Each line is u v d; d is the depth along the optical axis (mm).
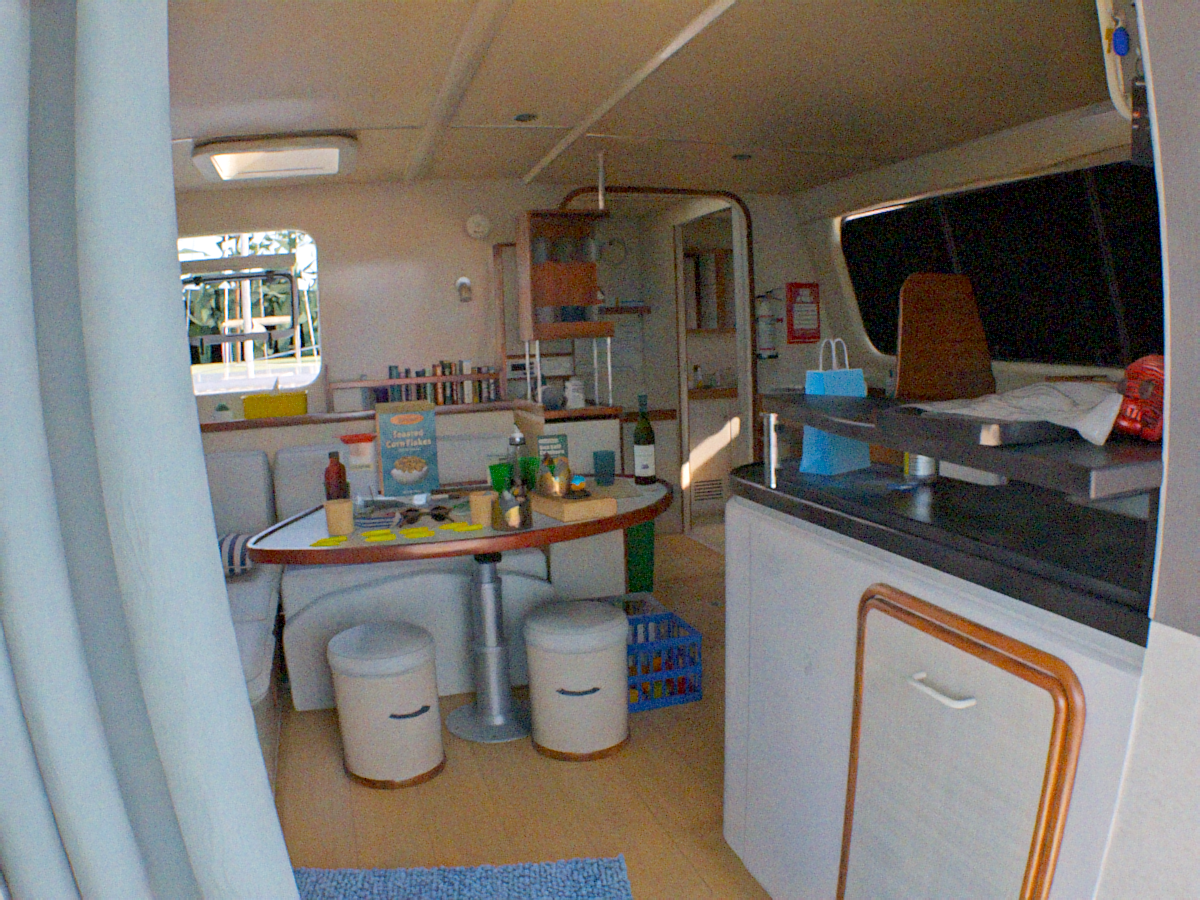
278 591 3054
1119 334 2625
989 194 2983
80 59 486
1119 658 836
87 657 658
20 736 543
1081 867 853
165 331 538
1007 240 2991
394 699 2307
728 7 1835
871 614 1274
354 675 2288
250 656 2196
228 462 3313
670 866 1930
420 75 2313
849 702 1373
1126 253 2460
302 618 2830
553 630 2459
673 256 5142
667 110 2733
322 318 3685
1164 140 701
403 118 2738
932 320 3199
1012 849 957
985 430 866
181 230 3453
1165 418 753
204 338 3527
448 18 1902
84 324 529
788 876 1598
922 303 3176
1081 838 858
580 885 1843
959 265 3315
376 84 2352
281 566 3336
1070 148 2469
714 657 3289
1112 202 2431
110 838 572
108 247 504
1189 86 657
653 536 4136
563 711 2478
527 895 1810
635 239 5644
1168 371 744
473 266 3845
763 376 4319
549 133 3081
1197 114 655
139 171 511
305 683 2855
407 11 1832
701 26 1971
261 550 2166
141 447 530
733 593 1788
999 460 874
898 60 2154
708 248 5791
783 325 4317
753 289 4238
